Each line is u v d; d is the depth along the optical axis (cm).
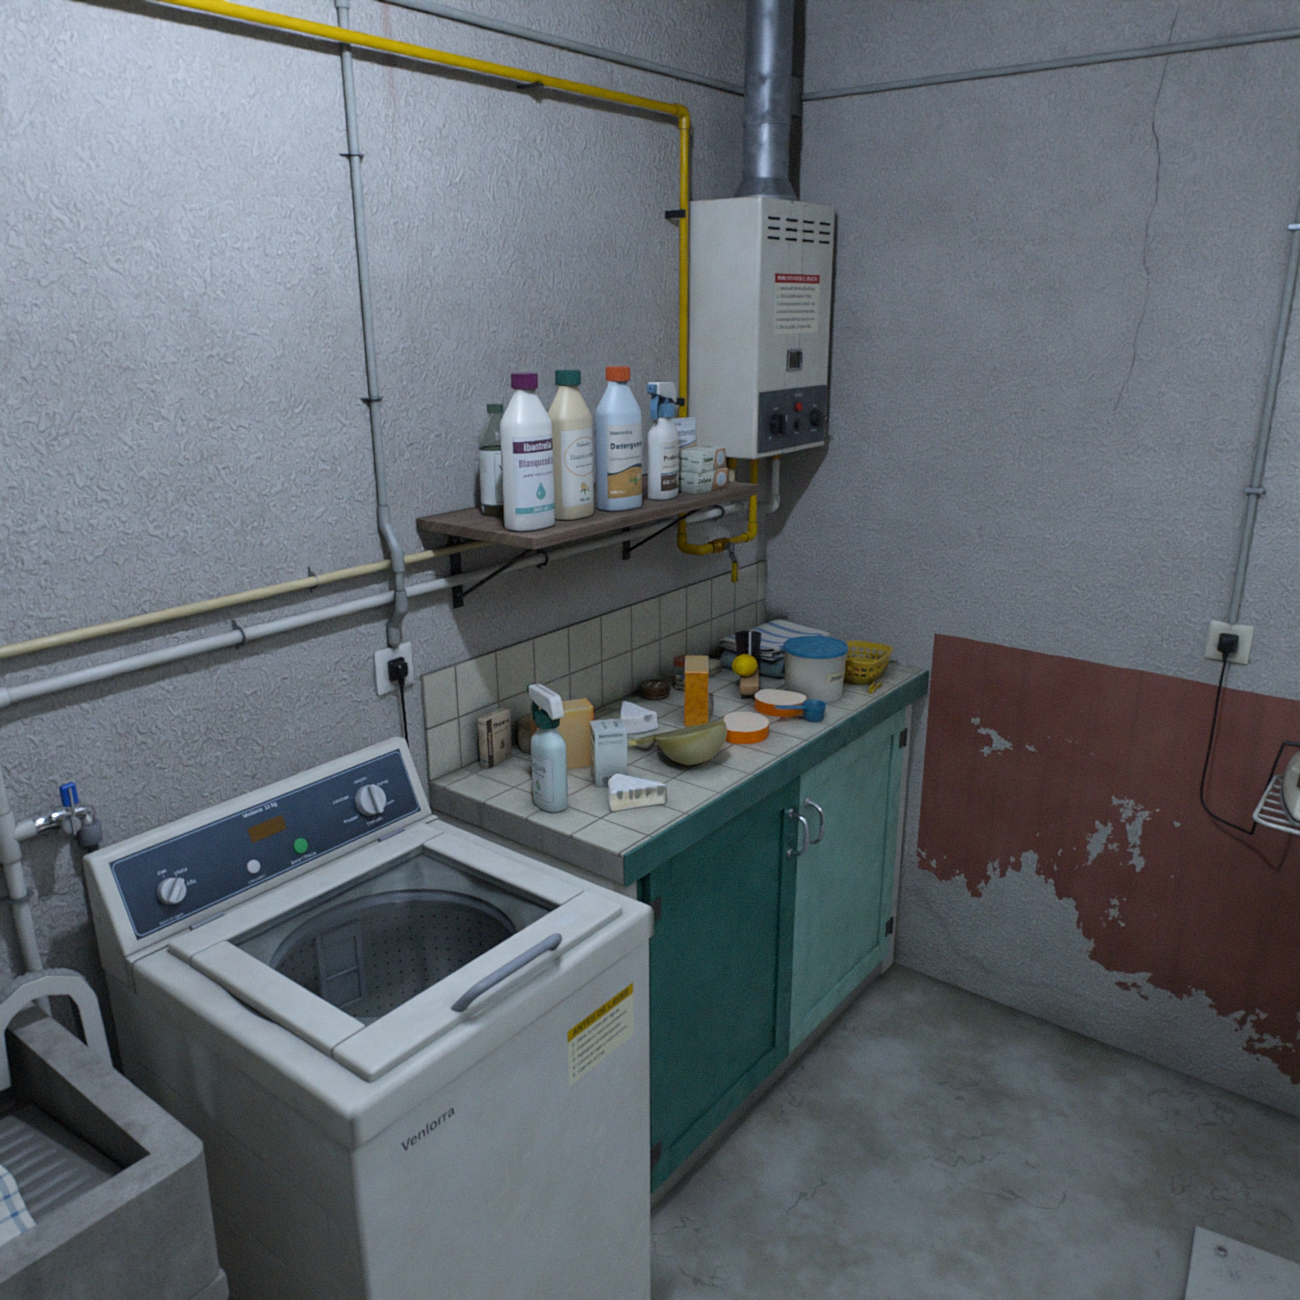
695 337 248.8
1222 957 248.0
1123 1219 219.0
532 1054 147.8
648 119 227.7
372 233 179.4
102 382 149.5
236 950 150.2
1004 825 273.4
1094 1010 270.8
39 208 139.2
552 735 195.2
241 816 167.5
